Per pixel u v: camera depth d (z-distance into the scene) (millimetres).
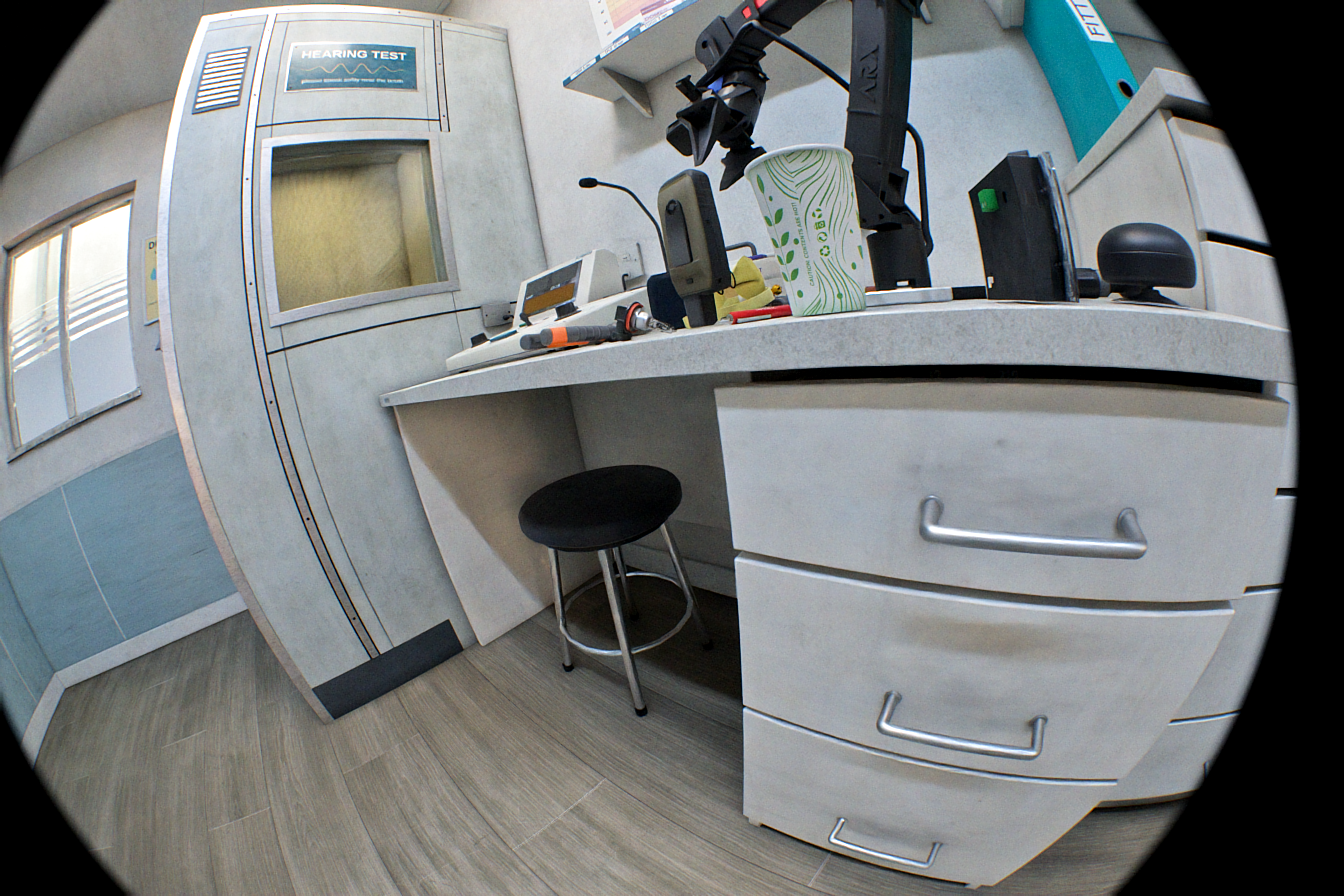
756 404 258
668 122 790
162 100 619
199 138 437
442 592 1018
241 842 298
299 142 639
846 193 208
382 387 900
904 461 199
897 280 320
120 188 647
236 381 640
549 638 1073
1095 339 99
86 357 730
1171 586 71
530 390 1169
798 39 514
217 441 612
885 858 218
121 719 432
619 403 1128
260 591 671
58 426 605
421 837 462
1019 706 155
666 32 570
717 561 1123
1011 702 160
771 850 395
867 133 274
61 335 574
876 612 233
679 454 1037
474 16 1059
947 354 160
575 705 815
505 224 1106
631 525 680
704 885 360
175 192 437
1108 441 107
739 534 298
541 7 855
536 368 392
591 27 791
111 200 641
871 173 288
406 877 365
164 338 495
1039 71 234
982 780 173
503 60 1004
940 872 196
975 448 167
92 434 749
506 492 1124
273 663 961
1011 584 161
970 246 488
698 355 265
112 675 611
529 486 1178
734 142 397
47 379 533
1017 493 153
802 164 204
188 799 326
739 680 800
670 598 1165
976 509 173
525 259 1166
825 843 324
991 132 370
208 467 596
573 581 1302
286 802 460
